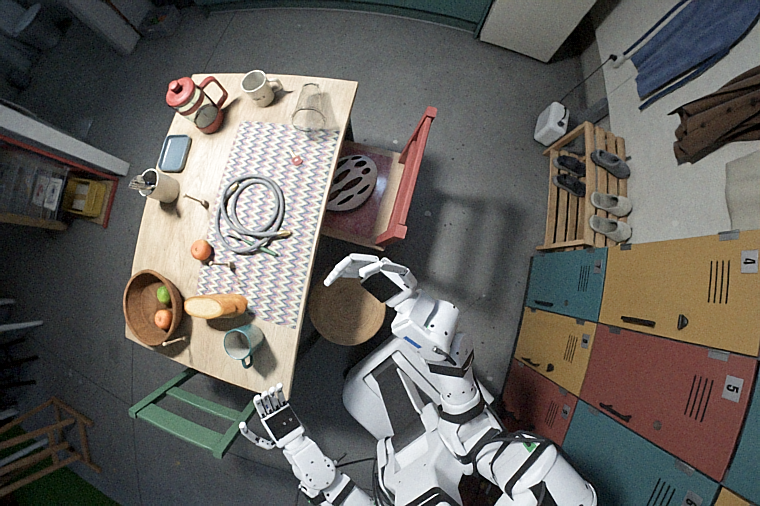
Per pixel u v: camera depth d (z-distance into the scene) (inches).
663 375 18.68
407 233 57.67
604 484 20.07
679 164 28.68
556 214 57.91
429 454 20.25
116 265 57.38
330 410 54.72
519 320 55.93
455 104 60.08
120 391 54.54
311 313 39.02
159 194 25.82
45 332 55.63
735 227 18.13
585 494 9.43
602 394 26.46
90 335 55.77
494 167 58.79
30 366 54.47
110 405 54.09
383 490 20.11
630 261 27.45
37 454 36.94
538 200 58.18
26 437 35.61
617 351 26.33
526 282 56.72
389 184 40.34
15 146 37.01
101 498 50.56
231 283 27.96
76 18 62.24
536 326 47.09
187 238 28.43
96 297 56.67
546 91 60.63
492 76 60.85
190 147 29.34
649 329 22.29
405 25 62.24
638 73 36.25
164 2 60.63
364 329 38.87
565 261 42.37
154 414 24.64
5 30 45.41
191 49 62.50
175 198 28.62
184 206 28.73
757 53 13.37
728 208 18.91
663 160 32.07
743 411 9.62
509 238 57.51
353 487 19.99
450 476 18.64
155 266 28.18
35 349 55.06
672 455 14.29
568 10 41.22
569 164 53.65
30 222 45.02
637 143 38.31
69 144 39.26
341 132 29.27
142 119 60.73
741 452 8.53
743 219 17.01
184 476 52.64
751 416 8.88
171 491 52.02
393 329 19.15
